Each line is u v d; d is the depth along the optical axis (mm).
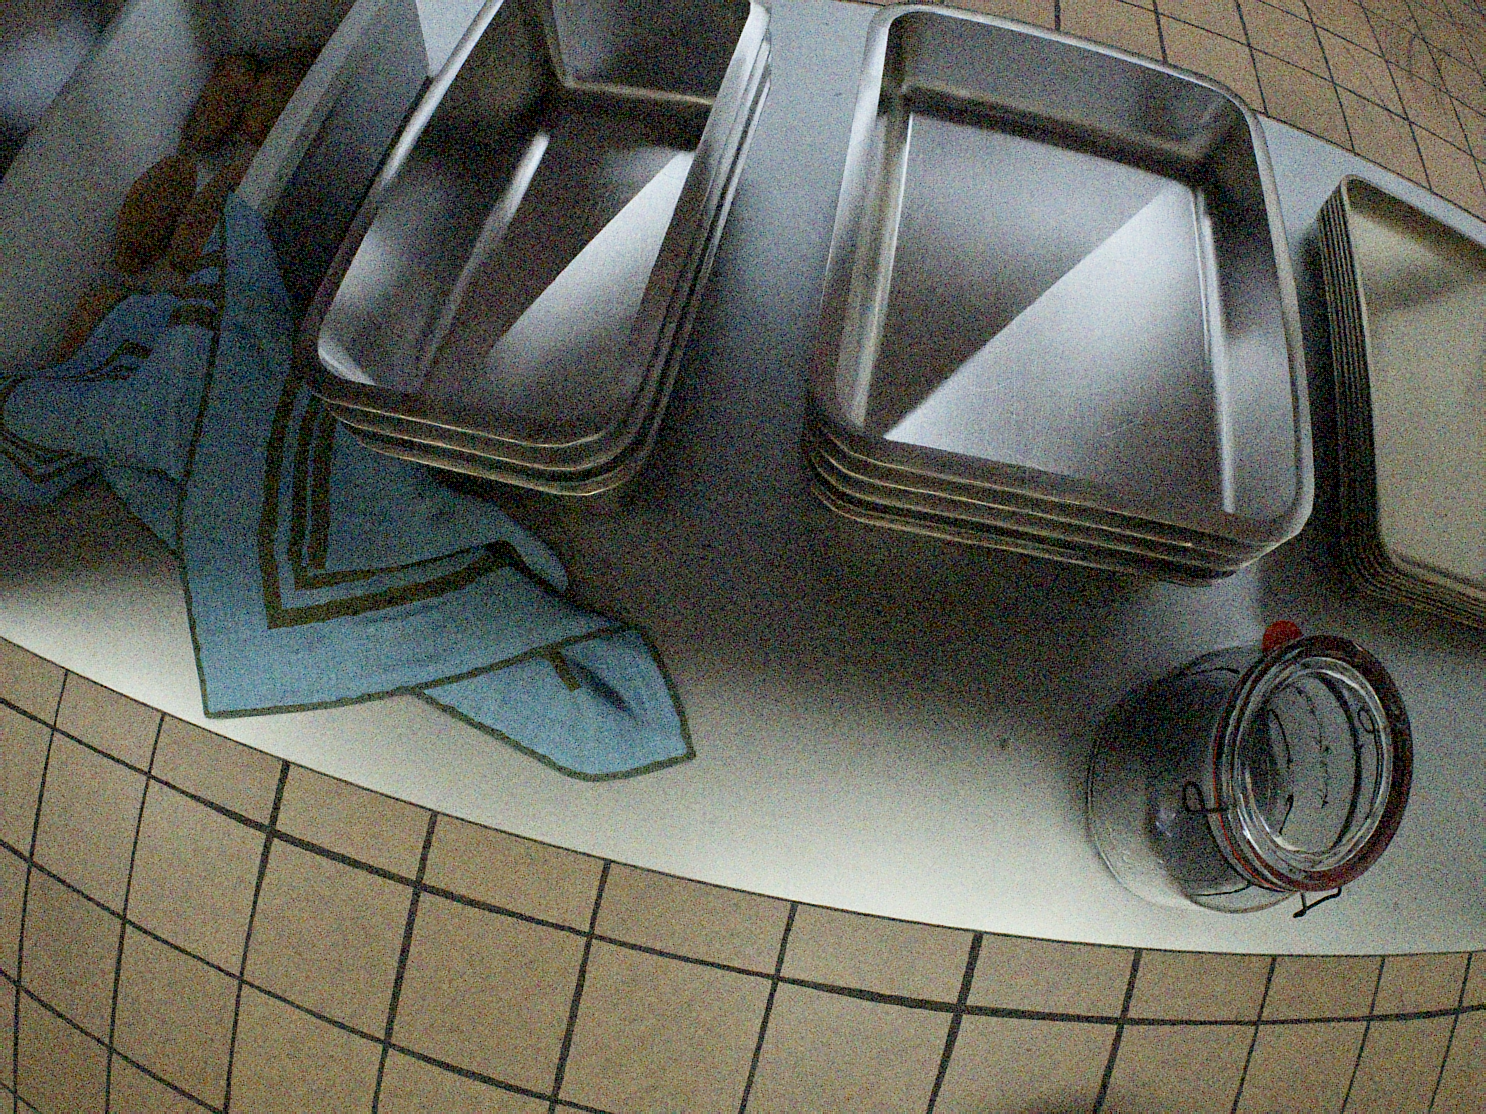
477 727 503
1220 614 506
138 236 574
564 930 718
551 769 495
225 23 623
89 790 759
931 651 508
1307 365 556
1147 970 681
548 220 535
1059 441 461
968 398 470
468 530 506
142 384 404
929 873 471
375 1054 683
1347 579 507
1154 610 509
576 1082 676
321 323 404
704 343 571
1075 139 525
